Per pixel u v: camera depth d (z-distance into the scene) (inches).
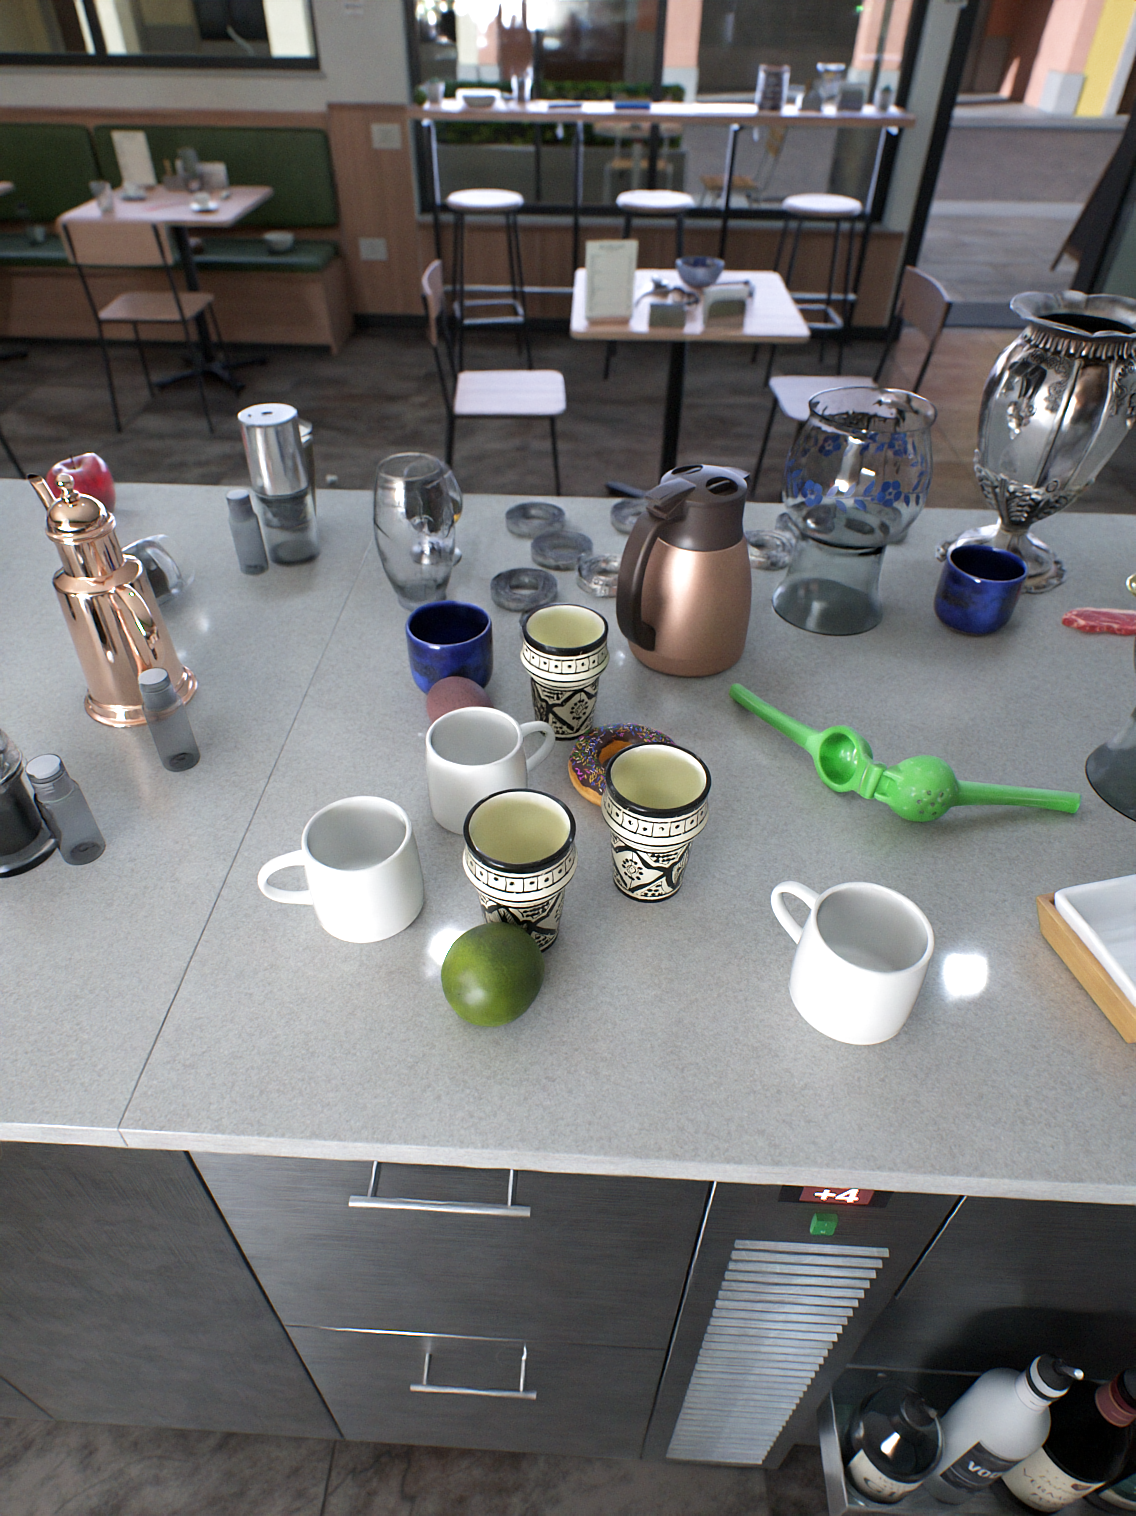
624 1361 37.16
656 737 33.65
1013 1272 29.37
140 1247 31.93
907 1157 23.27
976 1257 28.78
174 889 29.71
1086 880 30.32
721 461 150.25
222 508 50.04
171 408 165.70
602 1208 27.90
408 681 38.30
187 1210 29.65
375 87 173.32
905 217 182.60
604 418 163.78
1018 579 39.16
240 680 38.25
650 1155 23.25
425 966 27.53
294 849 31.08
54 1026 25.90
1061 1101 24.44
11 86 176.28
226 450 151.96
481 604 42.87
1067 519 49.87
